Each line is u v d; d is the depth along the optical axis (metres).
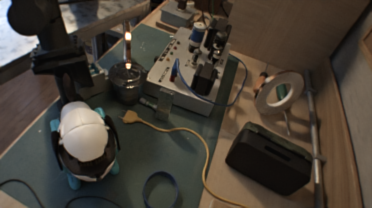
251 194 0.434
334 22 0.605
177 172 0.433
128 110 0.498
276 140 0.407
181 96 0.516
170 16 0.751
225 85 0.642
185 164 0.448
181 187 0.414
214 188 0.428
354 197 0.352
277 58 0.745
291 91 0.566
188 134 0.499
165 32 0.771
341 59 0.632
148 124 0.489
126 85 0.454
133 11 0.800
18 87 1.555
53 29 0.380
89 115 0.267
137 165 0.426
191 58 0.572
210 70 0.496
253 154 0.404
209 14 0.903
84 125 0.251
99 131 0.258
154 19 0.822
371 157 0.386
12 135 1.301
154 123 0.501
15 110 1.423
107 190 0.383
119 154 0.434
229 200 0.413
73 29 0.617
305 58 0.710
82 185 0.379
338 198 0.391
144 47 0.687
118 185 0.393
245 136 0.408
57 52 0.396
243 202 0.420
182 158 0.456
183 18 0.738
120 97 0.506
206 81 0.481
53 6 0.365
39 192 0.353
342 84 0.582
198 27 0.563
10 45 0.523
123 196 0.382
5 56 0.495
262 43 0.728
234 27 0.724
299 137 0.565
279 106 0.585
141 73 0.487
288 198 0.442
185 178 0.428
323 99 0.598
